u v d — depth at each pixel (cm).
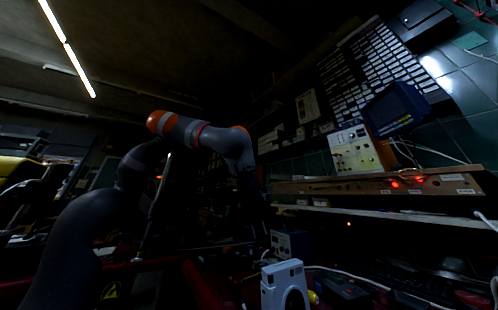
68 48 162.6
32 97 324.1
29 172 112.3
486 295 47.2
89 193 56.9
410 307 41.7
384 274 58.4
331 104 130.4
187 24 192.8
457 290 45.4
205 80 287.5
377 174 67.3
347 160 82.3
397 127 61.2
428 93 81.1
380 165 69.5
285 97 215.7
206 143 53.4
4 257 57.3
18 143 238.8
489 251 62.9
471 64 81.2
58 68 227.8
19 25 196.8
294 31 196.8
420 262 74.0
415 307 43.9
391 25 108.5
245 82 277.3
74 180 391.1
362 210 69.2
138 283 201.6
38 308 41.0
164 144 70.2
